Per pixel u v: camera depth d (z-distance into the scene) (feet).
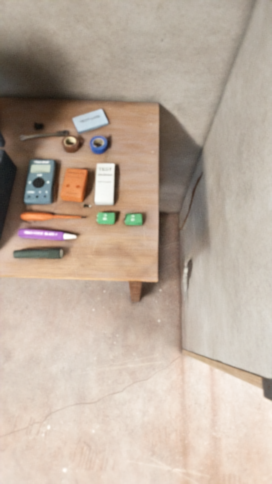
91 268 2.081
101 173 2.326
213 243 2.735
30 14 2.003
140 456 3.852
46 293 4.669
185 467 3.813
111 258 2.112
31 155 2.455
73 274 2.062
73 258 2.108
